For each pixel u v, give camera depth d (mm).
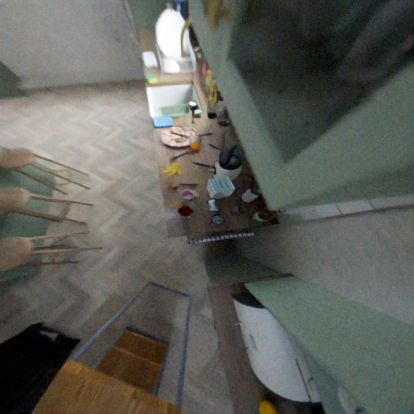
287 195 170
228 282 675
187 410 1131
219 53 276
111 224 1660
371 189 134
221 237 819
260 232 932
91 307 1375
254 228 1013
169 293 1414
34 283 1448
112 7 1788
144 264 1508
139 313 1357
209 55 331
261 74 307
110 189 1819
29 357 1040
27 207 1489
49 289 1429
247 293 632
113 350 1068
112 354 1060
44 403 467
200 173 858
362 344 273
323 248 485
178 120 1013
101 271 1485
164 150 920
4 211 1047
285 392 440
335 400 277
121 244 1580
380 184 115
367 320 333
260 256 1012
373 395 194
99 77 2492
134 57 2294
